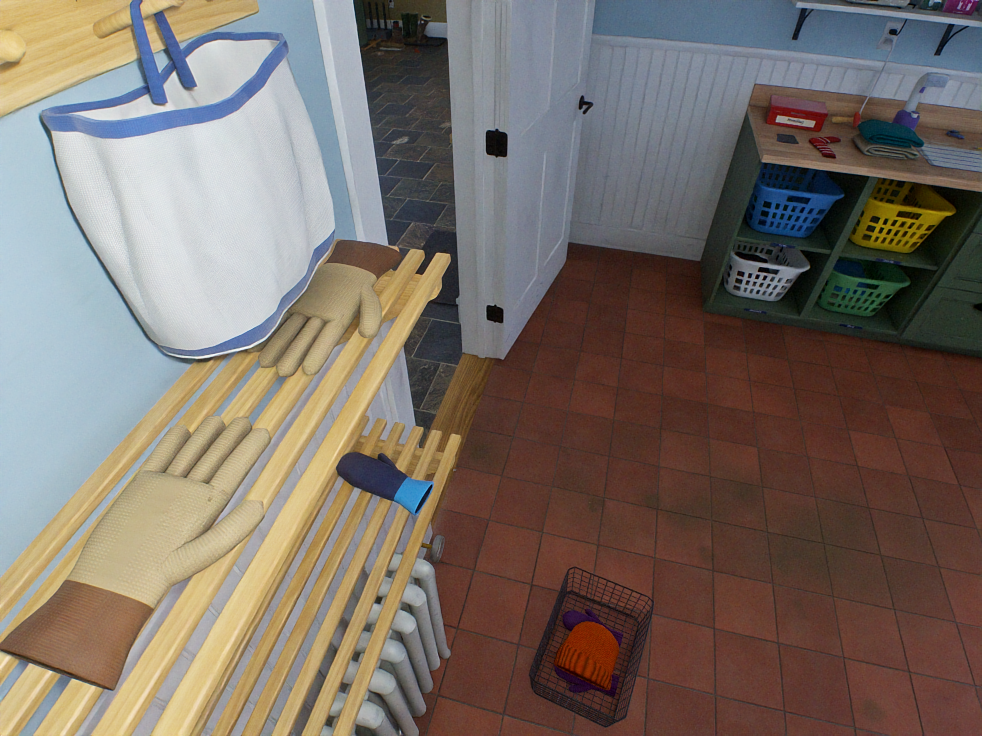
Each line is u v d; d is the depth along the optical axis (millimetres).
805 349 2655
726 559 1867
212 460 482
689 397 2421
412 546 895
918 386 2475
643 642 1523
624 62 2607
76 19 398
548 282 2946
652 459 2177
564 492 2066
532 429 2289
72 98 429
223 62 520
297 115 539
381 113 5018
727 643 1664
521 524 1968
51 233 435
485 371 2532
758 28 2363
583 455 2192
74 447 492
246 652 858
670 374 2527
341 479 1113
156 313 455
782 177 2700
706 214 3030
